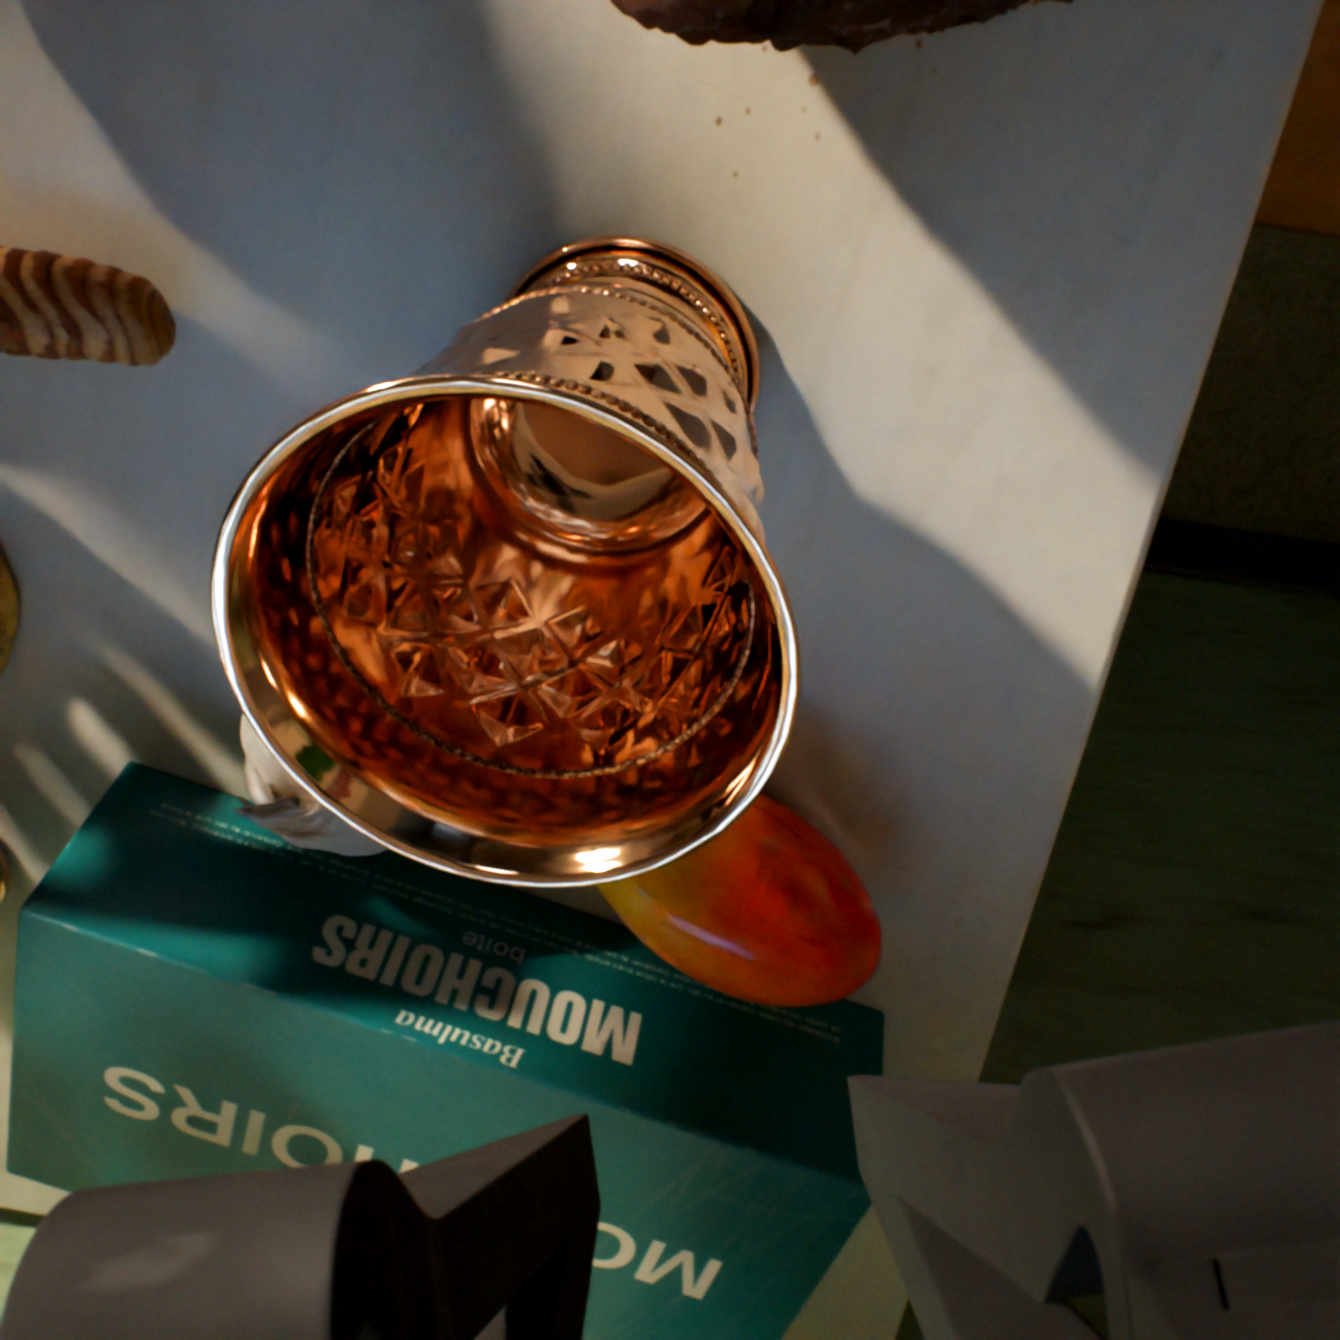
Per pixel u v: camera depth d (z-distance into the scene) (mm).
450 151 288
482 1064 349
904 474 312
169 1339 81
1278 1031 89
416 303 307
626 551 299
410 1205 96
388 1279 90
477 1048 352
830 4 211
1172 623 987
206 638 366
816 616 335
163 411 331
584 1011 370
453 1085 355
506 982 370
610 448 295
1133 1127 82
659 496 298
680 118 278
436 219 296
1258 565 1052
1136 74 261
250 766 349
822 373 302
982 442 305
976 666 336
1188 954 724
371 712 246
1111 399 295
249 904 366
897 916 382
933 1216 122
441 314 307
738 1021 383
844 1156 359
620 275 286
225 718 380
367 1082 360
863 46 228
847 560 325
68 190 305
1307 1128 81
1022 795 354
